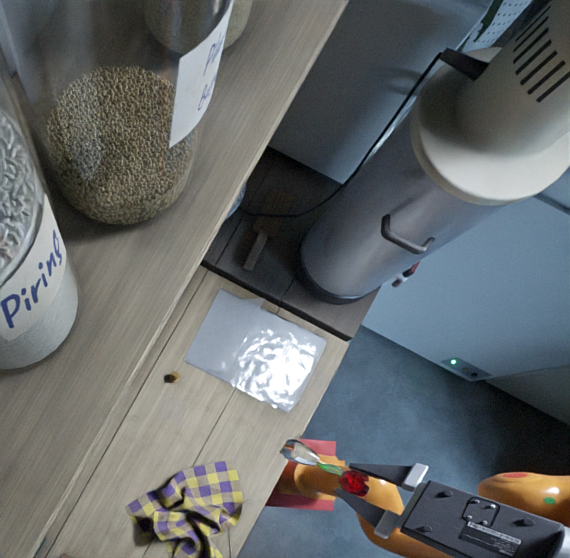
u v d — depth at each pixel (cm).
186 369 69.7
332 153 65.8
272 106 24.3
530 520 23.2
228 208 24.1
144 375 69.7
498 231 90.0
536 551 22.6
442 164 39.1
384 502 52.7
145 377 69.7
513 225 86.9
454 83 39.0
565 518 33.2
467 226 45.5
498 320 114.9
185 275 23.6
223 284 70.7
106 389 23.1
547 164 38.6
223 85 24.4
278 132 67.2
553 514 33.6
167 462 68.6
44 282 15.4
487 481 38.9
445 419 155.0
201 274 70.9
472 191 39.1
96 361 23.2
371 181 48.3
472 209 41.8
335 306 70.4
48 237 14.2
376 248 52.8
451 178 39.1
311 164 69.7
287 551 151.7
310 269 66.5
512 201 39.6
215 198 23.9
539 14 31.6
